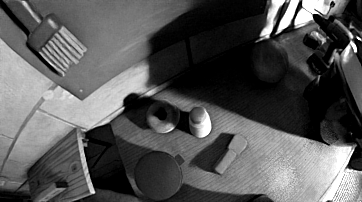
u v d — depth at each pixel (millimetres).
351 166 267
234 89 404
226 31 353
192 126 302
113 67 263
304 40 432
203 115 272
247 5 268
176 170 267
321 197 216
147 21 215
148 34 241
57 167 307
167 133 383
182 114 399
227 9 263
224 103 391
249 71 421
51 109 244
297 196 246
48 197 240
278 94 373
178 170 267
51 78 180
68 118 309
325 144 277
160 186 257
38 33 84
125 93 374
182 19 246
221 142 351
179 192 316
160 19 224
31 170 320
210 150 347
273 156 309
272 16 360
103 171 902
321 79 243
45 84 188
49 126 276
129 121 418
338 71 157
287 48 440
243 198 283
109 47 218
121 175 1197
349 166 283
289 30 492
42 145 303
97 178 1002
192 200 303
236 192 293
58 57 135
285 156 301
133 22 202
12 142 187
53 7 92
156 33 249
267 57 306
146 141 384
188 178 327
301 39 454
